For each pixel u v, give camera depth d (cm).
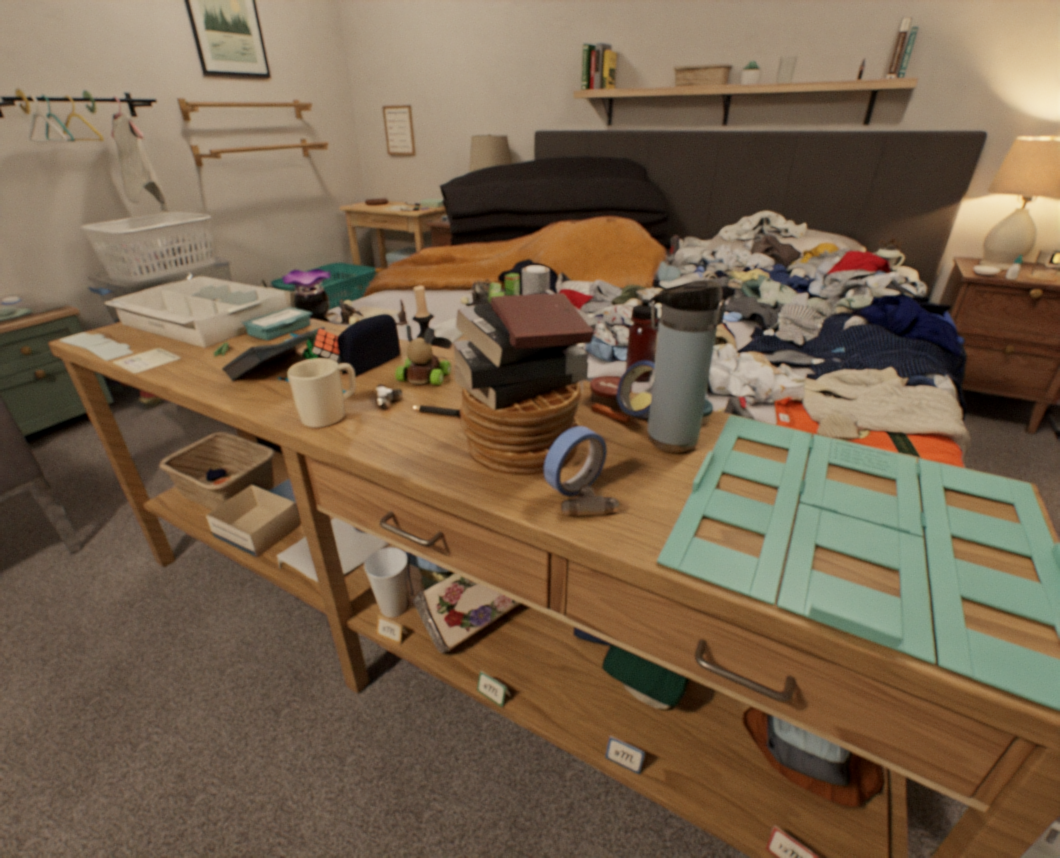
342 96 367.2
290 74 331.6
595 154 295.7
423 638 114.5
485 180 270.6
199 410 104.9
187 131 289.7
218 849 102.1
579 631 112.4
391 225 359.0
